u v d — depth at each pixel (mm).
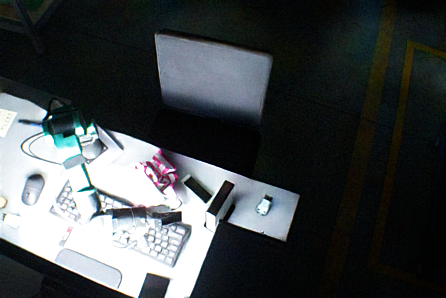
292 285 1893
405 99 2411
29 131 1397
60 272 769
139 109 2318
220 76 1515
